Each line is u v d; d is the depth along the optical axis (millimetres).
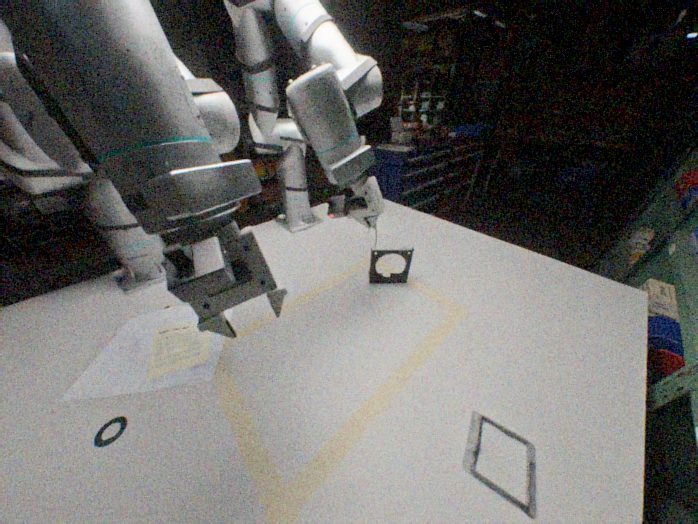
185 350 537
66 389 470
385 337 573
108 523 320
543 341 561
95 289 720
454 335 577
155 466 371
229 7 543
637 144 4741
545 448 389
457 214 3005
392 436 404
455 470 366
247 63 644
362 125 4215
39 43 150
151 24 181
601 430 409
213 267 175
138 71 171
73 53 153
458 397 457
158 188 183
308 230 1042
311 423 421
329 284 737
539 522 320
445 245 932
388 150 1850
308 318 623
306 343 559
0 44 356
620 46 3261
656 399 499
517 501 331
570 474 361
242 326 602
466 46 4749
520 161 4692
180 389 470
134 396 459
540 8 4069
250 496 342
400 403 448
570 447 389
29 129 220
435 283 740
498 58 4081
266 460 377
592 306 656
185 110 201
